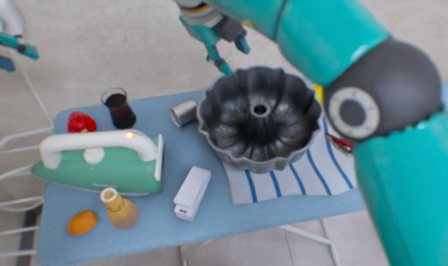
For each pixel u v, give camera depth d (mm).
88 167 696
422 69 258
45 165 701
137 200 734
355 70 266
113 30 916
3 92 1015
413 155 261
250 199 734
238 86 845
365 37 269
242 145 795
